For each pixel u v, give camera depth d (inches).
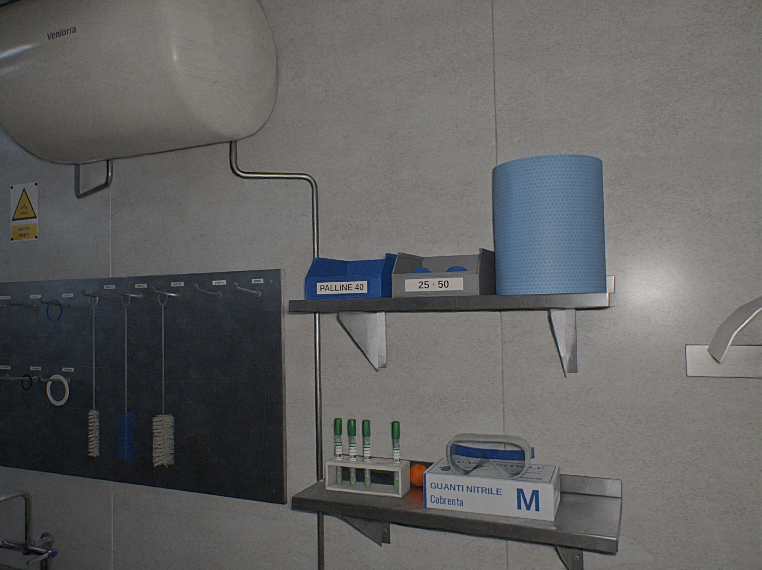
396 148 54.57
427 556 52.58
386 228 54.81
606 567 46.69
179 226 64.61
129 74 47.20
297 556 57.87
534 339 49.26
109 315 67.63
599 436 47.09
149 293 65.30
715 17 44.45
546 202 40.87
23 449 72.91
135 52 46.20
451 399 52.00
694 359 44.12
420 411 53.12
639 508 45.83
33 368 72.46
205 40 46.67
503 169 43.01
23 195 74.61
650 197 45.97
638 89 46.47
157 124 50.39
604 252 42.57
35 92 51.34
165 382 64.14
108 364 67.53
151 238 66.18
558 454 48.31
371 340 53.64
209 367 61.82
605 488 46.54
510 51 50.55
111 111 50.19
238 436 60.18
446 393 52.19
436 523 43.29
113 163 68.72
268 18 60.52
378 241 55.10
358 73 56.29
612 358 46.83
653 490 45.47
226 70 48.51
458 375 51.79
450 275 43.71
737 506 43.24
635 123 46.51
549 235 40.76
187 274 63.23
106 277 68.09
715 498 43.80
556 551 48.22
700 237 44.54
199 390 62.28
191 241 63.91
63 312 70.61
